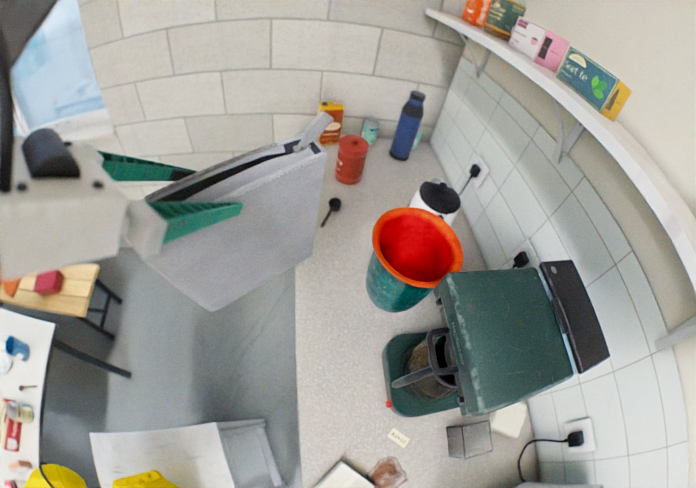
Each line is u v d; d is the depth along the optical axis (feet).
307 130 0.745
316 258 2.526
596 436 1.026
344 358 2.007
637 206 1.033
